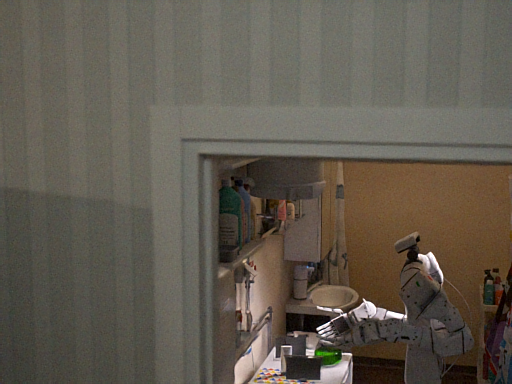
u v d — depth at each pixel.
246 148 1.370
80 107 1.440
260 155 1.408
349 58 1.302
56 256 1.498
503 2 1.229
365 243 5.911
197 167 1.399
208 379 1.498
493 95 1.253
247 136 1.354
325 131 1.318
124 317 1.479
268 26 1.329
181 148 1.390
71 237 1.483
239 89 1.358
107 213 1.457
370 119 1.296
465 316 5.798
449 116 1.263
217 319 1.555
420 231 5.792
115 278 1.472
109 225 1.459
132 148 1.425
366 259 5.927
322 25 1.306
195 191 1.406
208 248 1.459
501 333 4.429
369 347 6.020
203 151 1.391
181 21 1.367
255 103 1.355
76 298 1.500
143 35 1.389
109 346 1.496
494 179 5.604
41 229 1.497
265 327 4.079
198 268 1.426
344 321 3.749
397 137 1.289
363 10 1.285
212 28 1.355
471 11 1.243
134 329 1.477
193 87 1.379
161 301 1.441
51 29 1.432
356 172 5.851
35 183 1.486
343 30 1.298
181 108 1.379
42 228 1.497
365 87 1.303
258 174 3.391
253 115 1.346
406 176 5.761
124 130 1.424
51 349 1.530
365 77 1.300
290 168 3.337
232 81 1.359
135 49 1.396
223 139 1.367
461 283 5.770
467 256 5.731
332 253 5.020
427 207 5.754
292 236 4.422
